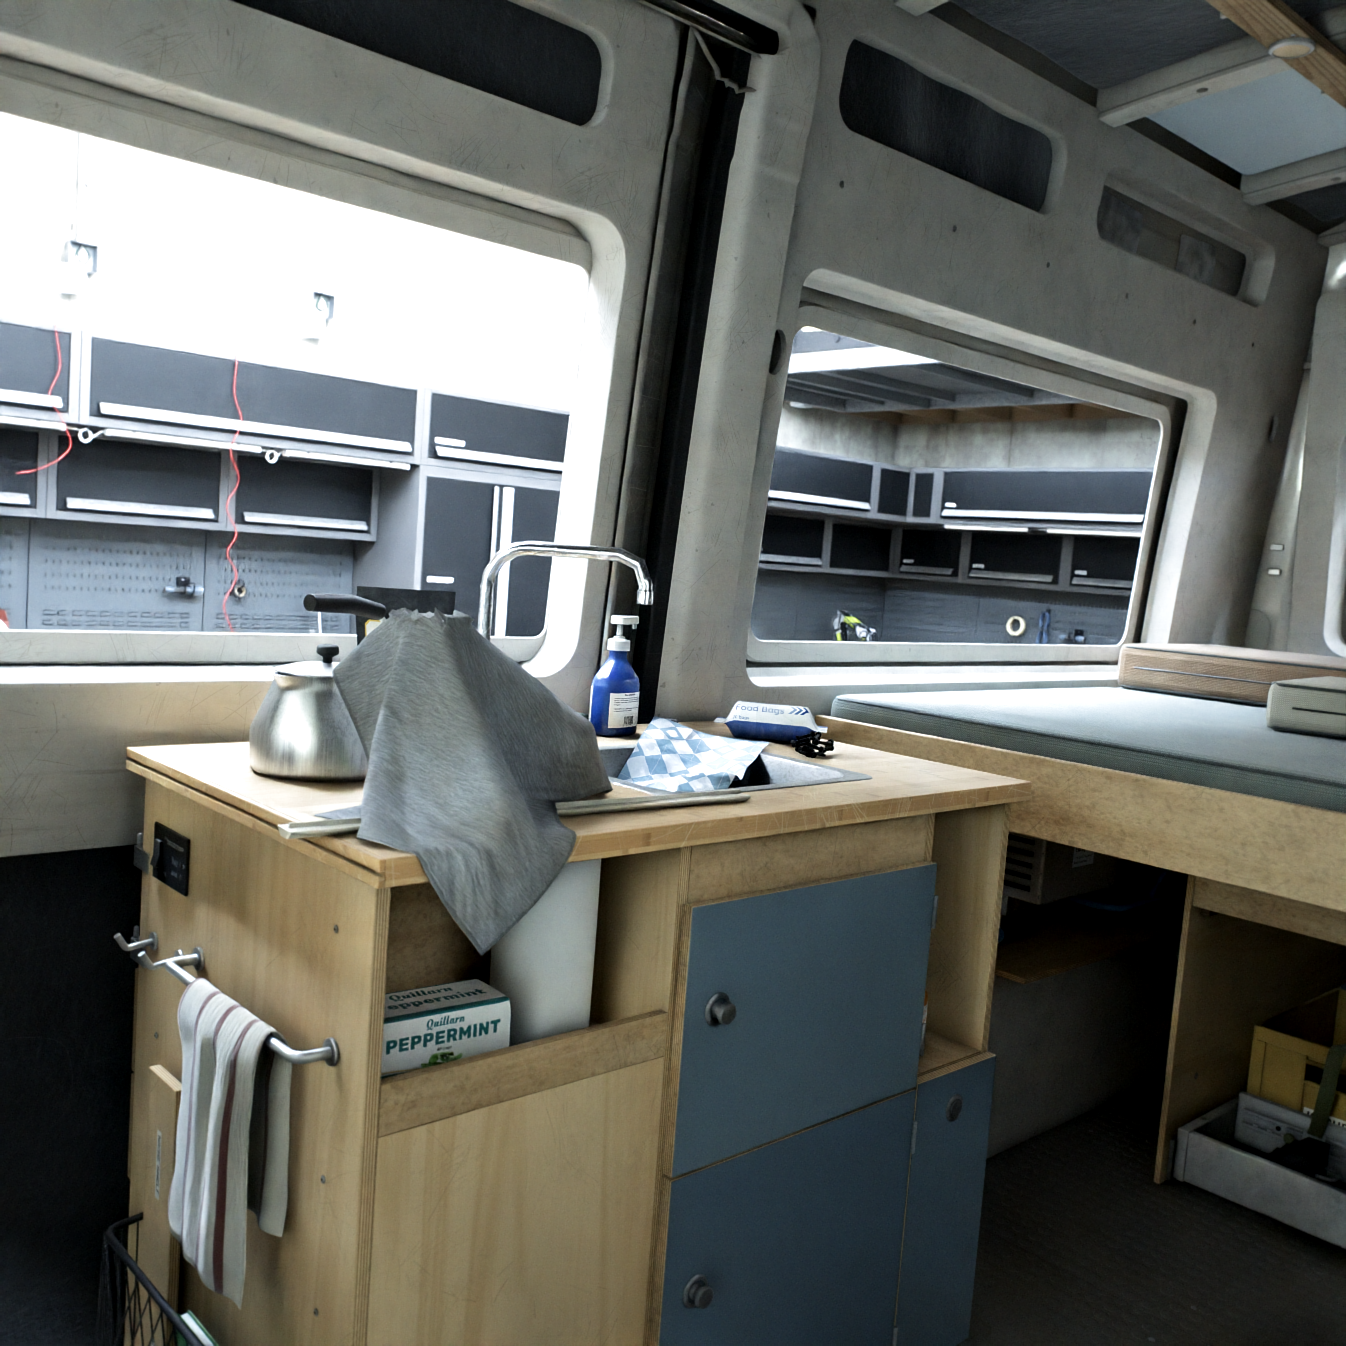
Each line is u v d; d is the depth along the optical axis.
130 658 1.485
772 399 2.002
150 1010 1.383
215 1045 1.132
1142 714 2.236
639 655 1.946
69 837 1.407
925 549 7.775
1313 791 1.609
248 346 5.327
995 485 7.032
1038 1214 2.142
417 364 5.869
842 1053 1.441
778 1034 1.361
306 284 5.466
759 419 1.965
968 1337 1.780
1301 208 3.050
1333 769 1.683
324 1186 1.092
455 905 1.044
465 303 6.002
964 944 1.686
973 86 2.139
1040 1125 2.461
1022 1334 1.797
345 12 1.446
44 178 4.736
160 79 1.314
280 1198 1.119
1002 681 2.599
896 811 1.444
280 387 4.820
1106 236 2.640
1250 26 1.995
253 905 1.192
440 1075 1.090
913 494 7.440
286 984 1.143
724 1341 1.360
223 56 1.350
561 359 6.411
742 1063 1.327
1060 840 1.847
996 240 2.281
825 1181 1.447
